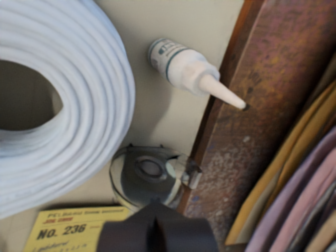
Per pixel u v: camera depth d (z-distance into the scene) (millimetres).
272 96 312
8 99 176
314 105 309
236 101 109
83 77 132
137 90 212
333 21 284
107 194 258
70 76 131
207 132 315
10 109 180
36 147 152
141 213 121
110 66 136
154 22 188
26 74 172
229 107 294
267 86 300
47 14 113
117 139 160
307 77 317
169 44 171
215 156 328
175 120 245
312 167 312
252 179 388
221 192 374
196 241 82
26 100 181
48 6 112
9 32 111
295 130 322
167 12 189
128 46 190
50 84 182
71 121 143
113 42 132
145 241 83
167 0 184
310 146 336
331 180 295
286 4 252
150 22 187
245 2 306
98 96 141
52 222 240
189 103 241
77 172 160
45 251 259
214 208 387
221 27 213
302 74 311
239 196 397
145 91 215
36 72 174
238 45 270
